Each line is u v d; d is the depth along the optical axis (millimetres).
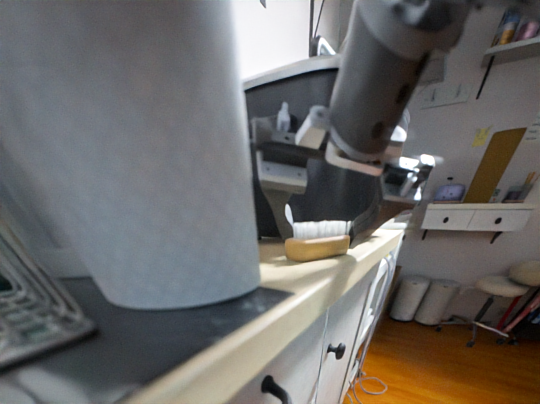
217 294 127
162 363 81
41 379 74
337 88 136
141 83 70
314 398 421
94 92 68
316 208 273
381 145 151
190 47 73
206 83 80
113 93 69
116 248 99
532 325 1590
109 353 87
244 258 130
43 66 64
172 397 75
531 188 1388
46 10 58
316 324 269
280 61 552
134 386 71
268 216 306
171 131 80
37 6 57
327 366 422
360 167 165
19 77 65
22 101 69
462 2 98
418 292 1850
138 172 83
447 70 1268
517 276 1433
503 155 1199
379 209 214
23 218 148
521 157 1334
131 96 71
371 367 1503
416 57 114
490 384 1355
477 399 1251
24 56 63
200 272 114
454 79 1275
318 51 258
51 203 93
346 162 162
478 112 1306
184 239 102
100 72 66
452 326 2000
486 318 1946
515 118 1261
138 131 76
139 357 84
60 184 84
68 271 174
